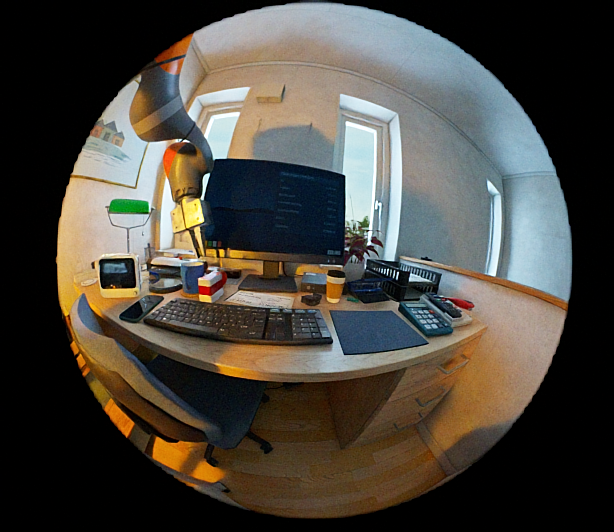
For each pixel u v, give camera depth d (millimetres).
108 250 313
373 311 430
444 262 1002
